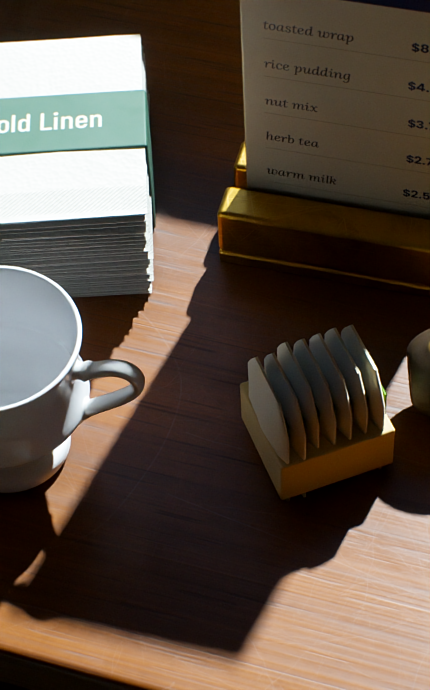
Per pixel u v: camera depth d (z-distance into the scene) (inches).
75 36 39.49
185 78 38.53
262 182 34.49
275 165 34.02
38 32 39.62
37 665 30.19
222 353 33.92
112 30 39.56
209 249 35.52
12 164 33.89
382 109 32.16
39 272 34.22
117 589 30.86
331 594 30.63
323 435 31.20
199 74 38.59
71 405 30.73
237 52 38.97
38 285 31.10
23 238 33.33
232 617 30.44
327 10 30.68
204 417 33.02
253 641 30.14
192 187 36.57
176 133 37.53
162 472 32.31
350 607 30.46
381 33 30.77
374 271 34.32
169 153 37.18
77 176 33.63
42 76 35.34
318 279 34.94
